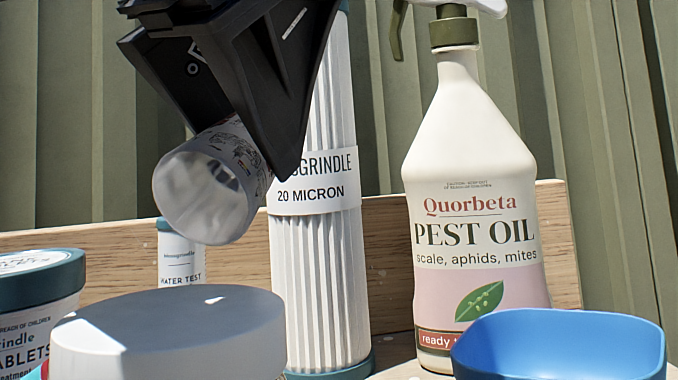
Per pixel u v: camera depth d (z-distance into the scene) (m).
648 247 0.645
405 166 0.434
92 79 0.633
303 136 0.285
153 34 0.273
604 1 0.688
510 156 0.414
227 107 0.321
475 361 0.344
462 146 0.419
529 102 0.692
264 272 0.478
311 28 0.289
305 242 0.409
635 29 0.687
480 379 0.291
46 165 0.612
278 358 0.215
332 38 0.442
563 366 0.359
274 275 0.424
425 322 0.408
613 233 0.655
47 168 0.611
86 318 0.224
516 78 0.683
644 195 0.654
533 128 0.687
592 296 0.660
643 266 0.639
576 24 0.711
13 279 0.356
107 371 0.188
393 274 0.491
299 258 0.410
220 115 0.318
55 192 0.608
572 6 0.718
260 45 0.268
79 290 0.392
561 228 0.516
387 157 0.655
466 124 0.424
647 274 0.638
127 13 0.280
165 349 0.190
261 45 0.268
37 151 0.610
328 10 0.285
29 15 0.636
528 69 0.699
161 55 0.302
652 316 0.631
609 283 0.666
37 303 0.361
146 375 0.187
